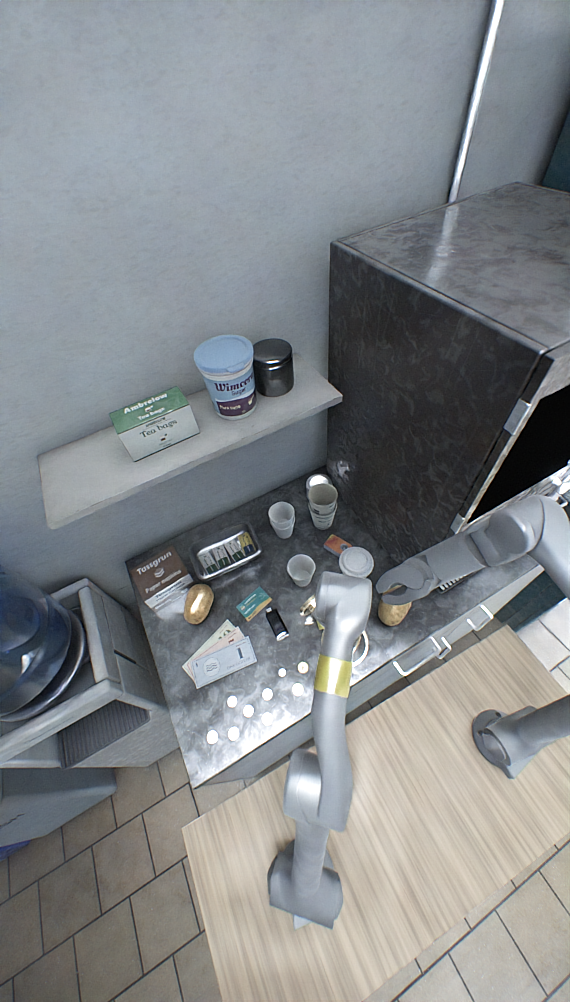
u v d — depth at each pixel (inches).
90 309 24.31
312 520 44.61
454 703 32.82
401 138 26.25
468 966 45.16
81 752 39.38
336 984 24.04
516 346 17.17
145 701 39.13
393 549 38.71
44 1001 46.62
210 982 46.29
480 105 27.30
